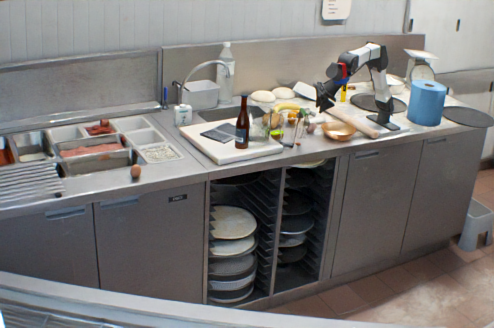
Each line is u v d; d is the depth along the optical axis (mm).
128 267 2295
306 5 3165
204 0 2851
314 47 3254
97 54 2633
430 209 3171
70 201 2022
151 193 2210
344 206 2788
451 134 2999
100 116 2687
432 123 2906
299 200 2832
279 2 3072
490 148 4624
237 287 2681
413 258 3411
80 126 2601
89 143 2486
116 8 2639
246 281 2728
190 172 2256
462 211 3359
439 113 2900
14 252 2005
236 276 2686
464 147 3108
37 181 2053
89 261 2189
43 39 2518
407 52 3465
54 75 2568
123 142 2519
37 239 2035
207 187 2332
